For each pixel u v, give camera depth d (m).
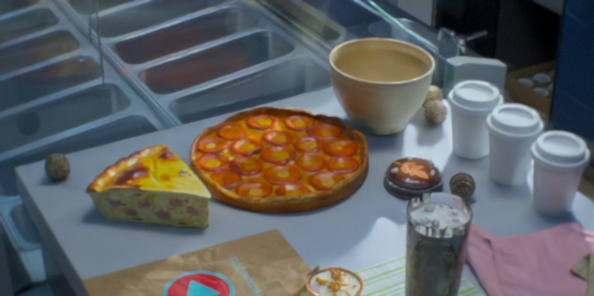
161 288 1.219
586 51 3.188
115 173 1.370
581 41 3.197
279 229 1.336
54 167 1.412
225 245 1.299
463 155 1.500
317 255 1.285
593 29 3.133
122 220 1.346
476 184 1.437
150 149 1.420
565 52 3.280
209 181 1.393
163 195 1.317
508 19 3.587
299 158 1.461
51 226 1.333
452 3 3.773
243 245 1.300
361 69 1.628
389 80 1.632
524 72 3.725
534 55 3.737
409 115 1.538
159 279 1.235
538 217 1.363
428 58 1.567
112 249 1.290
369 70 1.631
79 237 1.312
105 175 1.358
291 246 1.299
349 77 1.493
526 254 1.259
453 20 3.794
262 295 1.210
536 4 3.627
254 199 1.363
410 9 3.223
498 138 1.399
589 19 3.138
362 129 1.560
